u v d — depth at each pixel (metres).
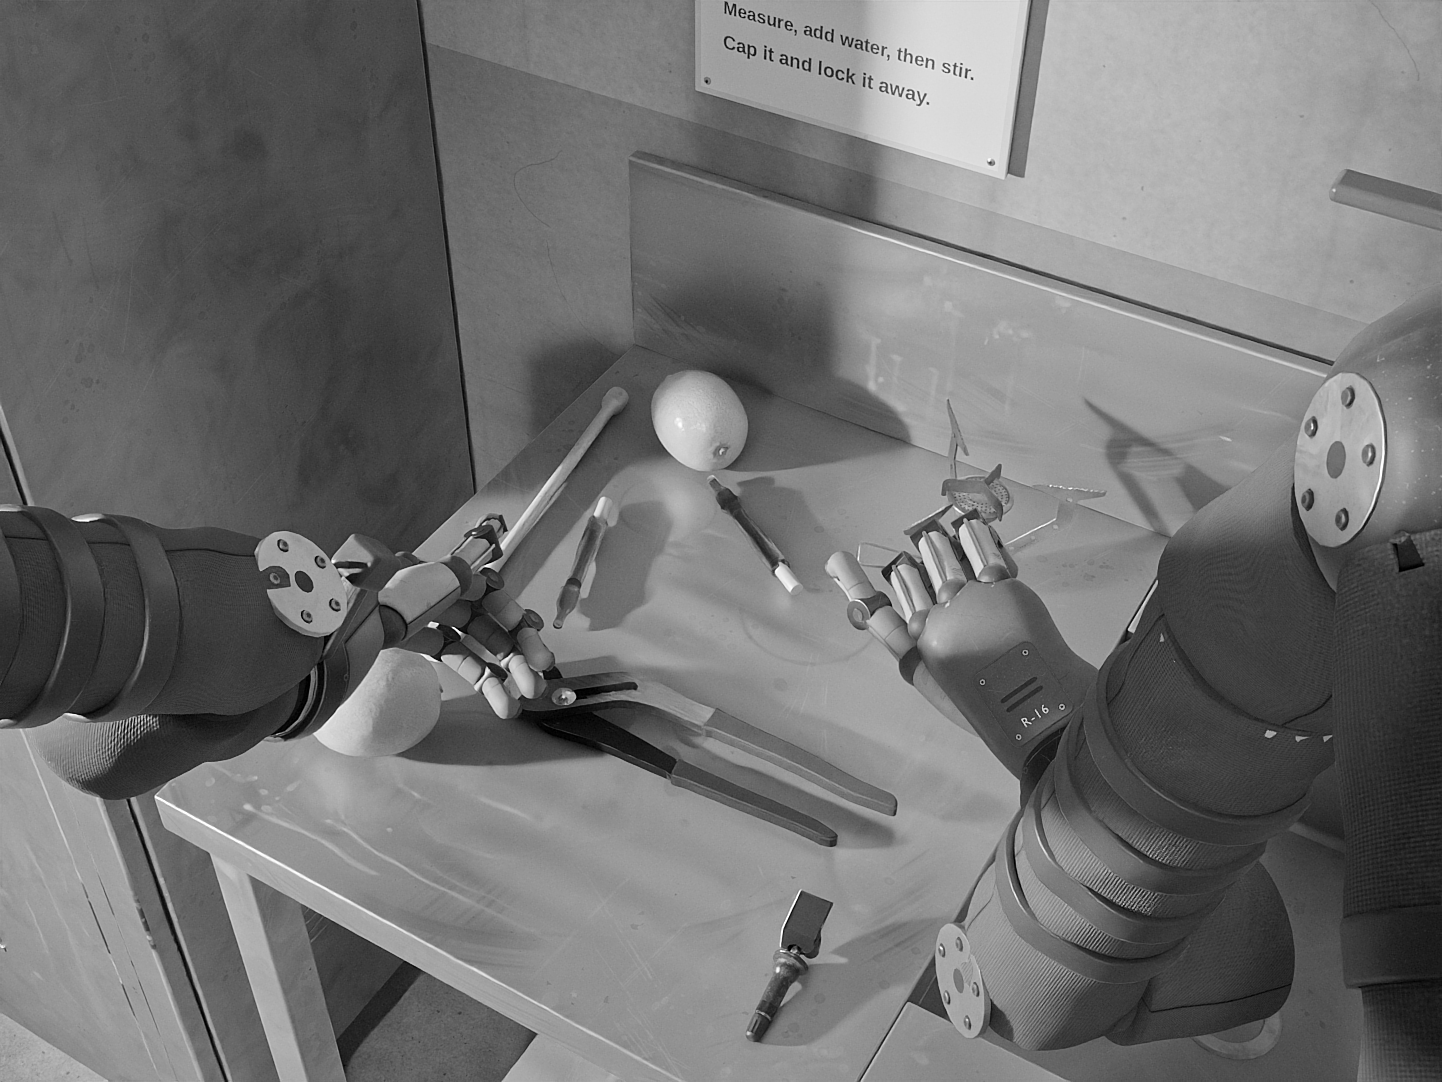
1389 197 0.856
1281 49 0.939
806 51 1.085
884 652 1.076
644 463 1.209
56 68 0.980
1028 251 1.100
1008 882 0.646
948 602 0.836
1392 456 0.394
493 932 0.924
